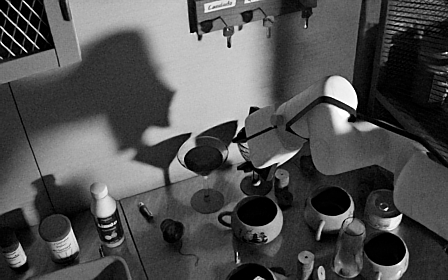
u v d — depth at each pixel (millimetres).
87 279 1161
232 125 1327
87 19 1028
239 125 1335
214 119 1295
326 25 1238
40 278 1138
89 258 1223
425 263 1163
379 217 1212
